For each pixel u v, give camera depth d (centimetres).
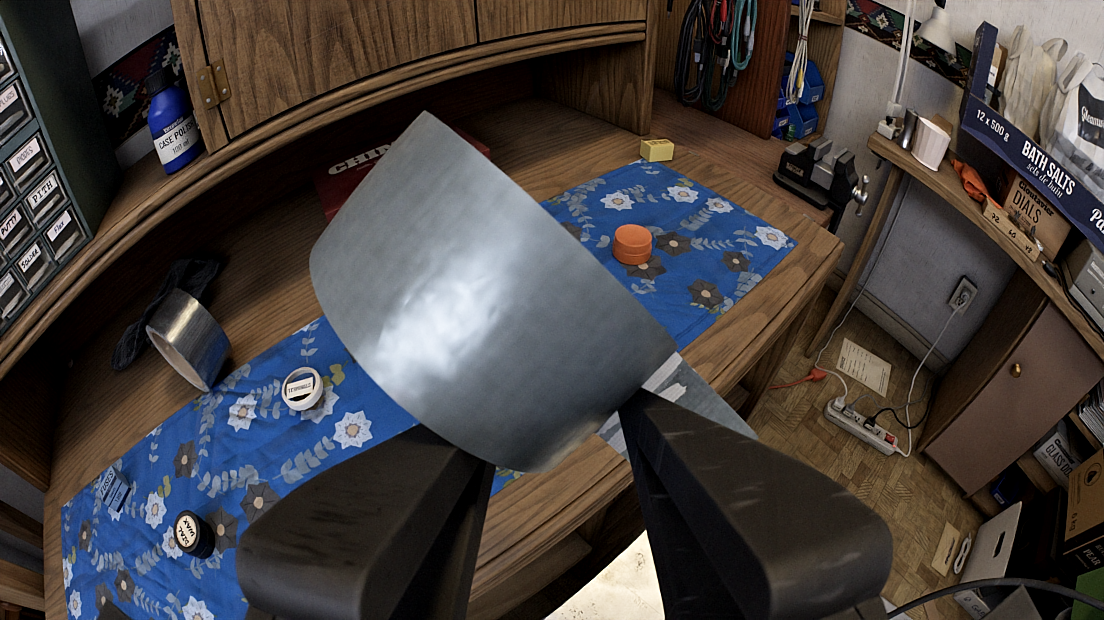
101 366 33.1
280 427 30.0
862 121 95.6
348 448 29.1
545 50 42.5
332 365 34.4
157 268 44.3
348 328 6.9
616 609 30.4
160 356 34.8
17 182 10.7
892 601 61.3
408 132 7.8
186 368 31.8
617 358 7.6
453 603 6.6
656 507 8.2
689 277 40.5
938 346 102.6
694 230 45.5
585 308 6.8
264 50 24.1
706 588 6.6
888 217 103.8
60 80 12.3
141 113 32.3
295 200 54.3
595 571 80.6
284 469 27.5
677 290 39.4
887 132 64.7
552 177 53.5
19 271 13.5
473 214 6.5
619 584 32.0
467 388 6.9
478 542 8.4
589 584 32.2
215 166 26.9
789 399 106.8
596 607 30.6
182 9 15.8
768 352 61.7
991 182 62.4
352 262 7.0
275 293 41.0
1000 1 32.4
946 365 100.2
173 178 24.7
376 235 6.9
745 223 46.6
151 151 34.8
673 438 7.3
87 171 19.7
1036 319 44.2
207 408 30.7
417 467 6.4
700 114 74.5
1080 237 30.7
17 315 14.1
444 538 7.7
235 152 27.6
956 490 76.6
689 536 7.6
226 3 18.6
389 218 6.9
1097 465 24.6
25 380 20.5
